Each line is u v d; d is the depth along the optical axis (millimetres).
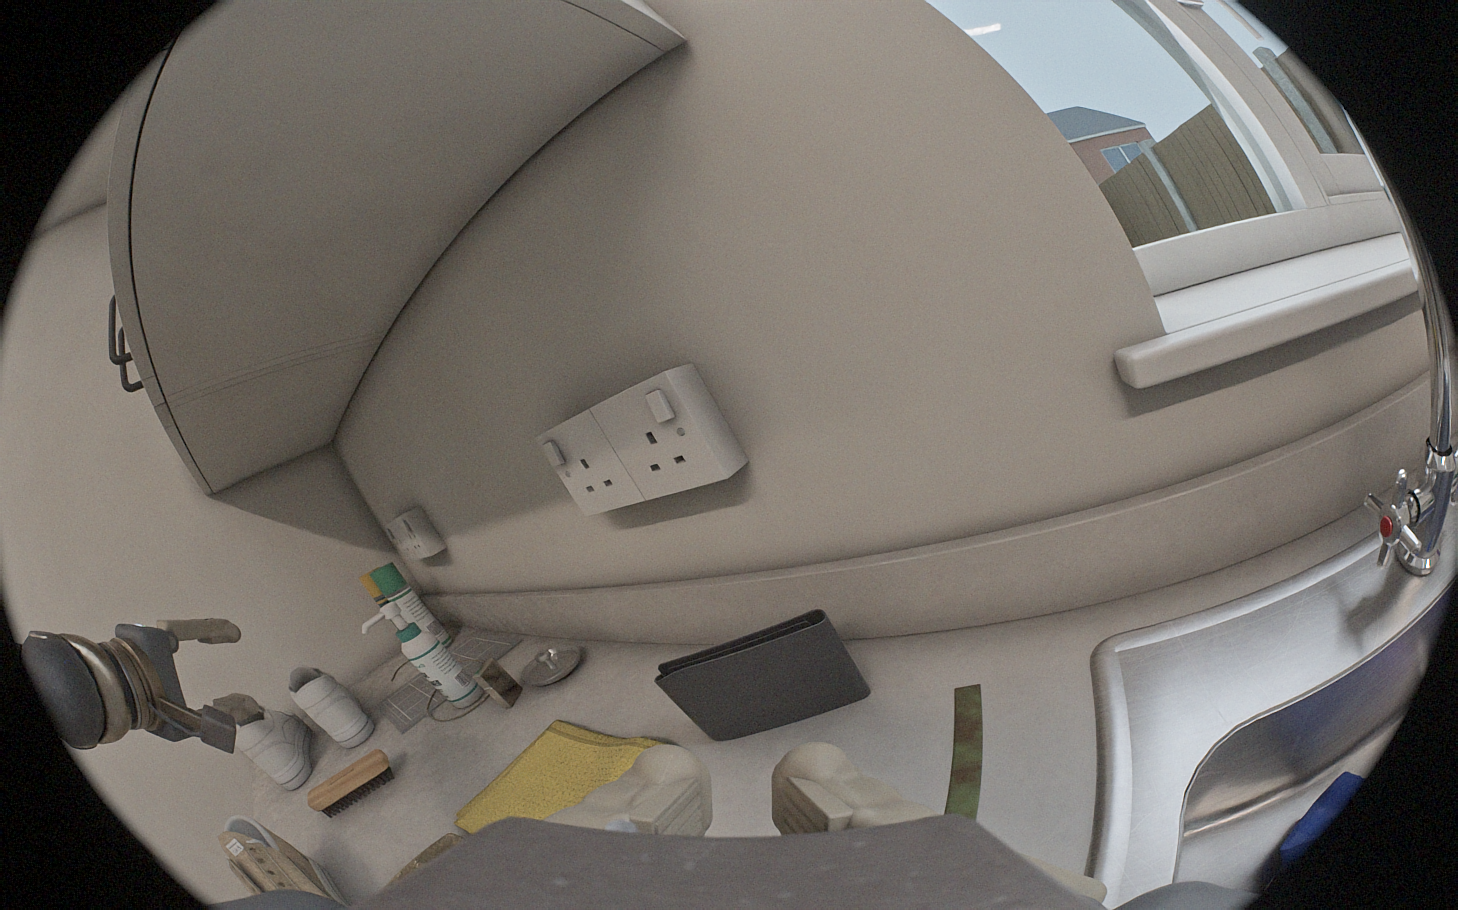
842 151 196
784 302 254
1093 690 163
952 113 159
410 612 613
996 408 228
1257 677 87
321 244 219
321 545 657
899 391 249
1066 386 203
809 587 314
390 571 611
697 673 243
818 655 242
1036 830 102
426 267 357
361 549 726
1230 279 189
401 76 113
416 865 144
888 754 196
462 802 236
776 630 253
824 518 308
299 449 627
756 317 266
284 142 103
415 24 78
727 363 288
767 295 257
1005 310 202
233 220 126
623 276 291
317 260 233
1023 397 218
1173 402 173
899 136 179
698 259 263
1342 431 89
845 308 241
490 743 326
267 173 115
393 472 609
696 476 296
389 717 419
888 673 266
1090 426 205
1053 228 169
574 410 365
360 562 715
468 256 345
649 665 397
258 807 181
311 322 310
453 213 292
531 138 240
